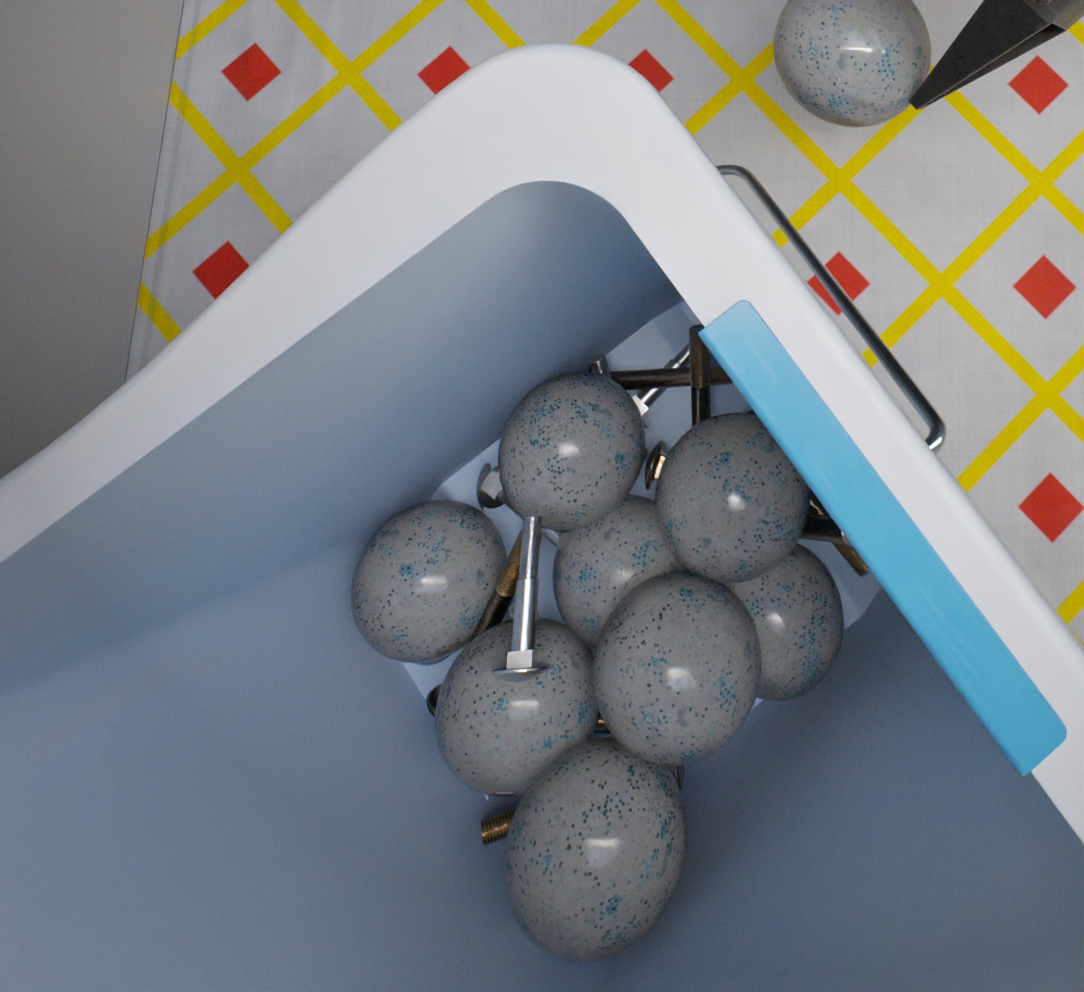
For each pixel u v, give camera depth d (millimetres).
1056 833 259
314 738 391
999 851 274
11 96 457
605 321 437
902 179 556
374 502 424
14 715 292
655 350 519
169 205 555
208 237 551
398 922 368
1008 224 551
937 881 280
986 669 196
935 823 304
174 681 354
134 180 540
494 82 224
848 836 331
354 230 217
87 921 280
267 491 295
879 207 553
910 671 404
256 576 387
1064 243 549
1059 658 199
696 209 217
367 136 563
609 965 364
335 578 459
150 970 286
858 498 203
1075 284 544
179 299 544
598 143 221
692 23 576
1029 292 543
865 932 283
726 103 566
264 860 339
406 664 464
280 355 212
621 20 576
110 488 210
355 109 566
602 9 578
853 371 211
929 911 272
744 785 417
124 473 208
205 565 319
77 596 256
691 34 574
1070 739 196
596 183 219
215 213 554
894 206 553
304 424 264
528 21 576
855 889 303
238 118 565
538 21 576
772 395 207
